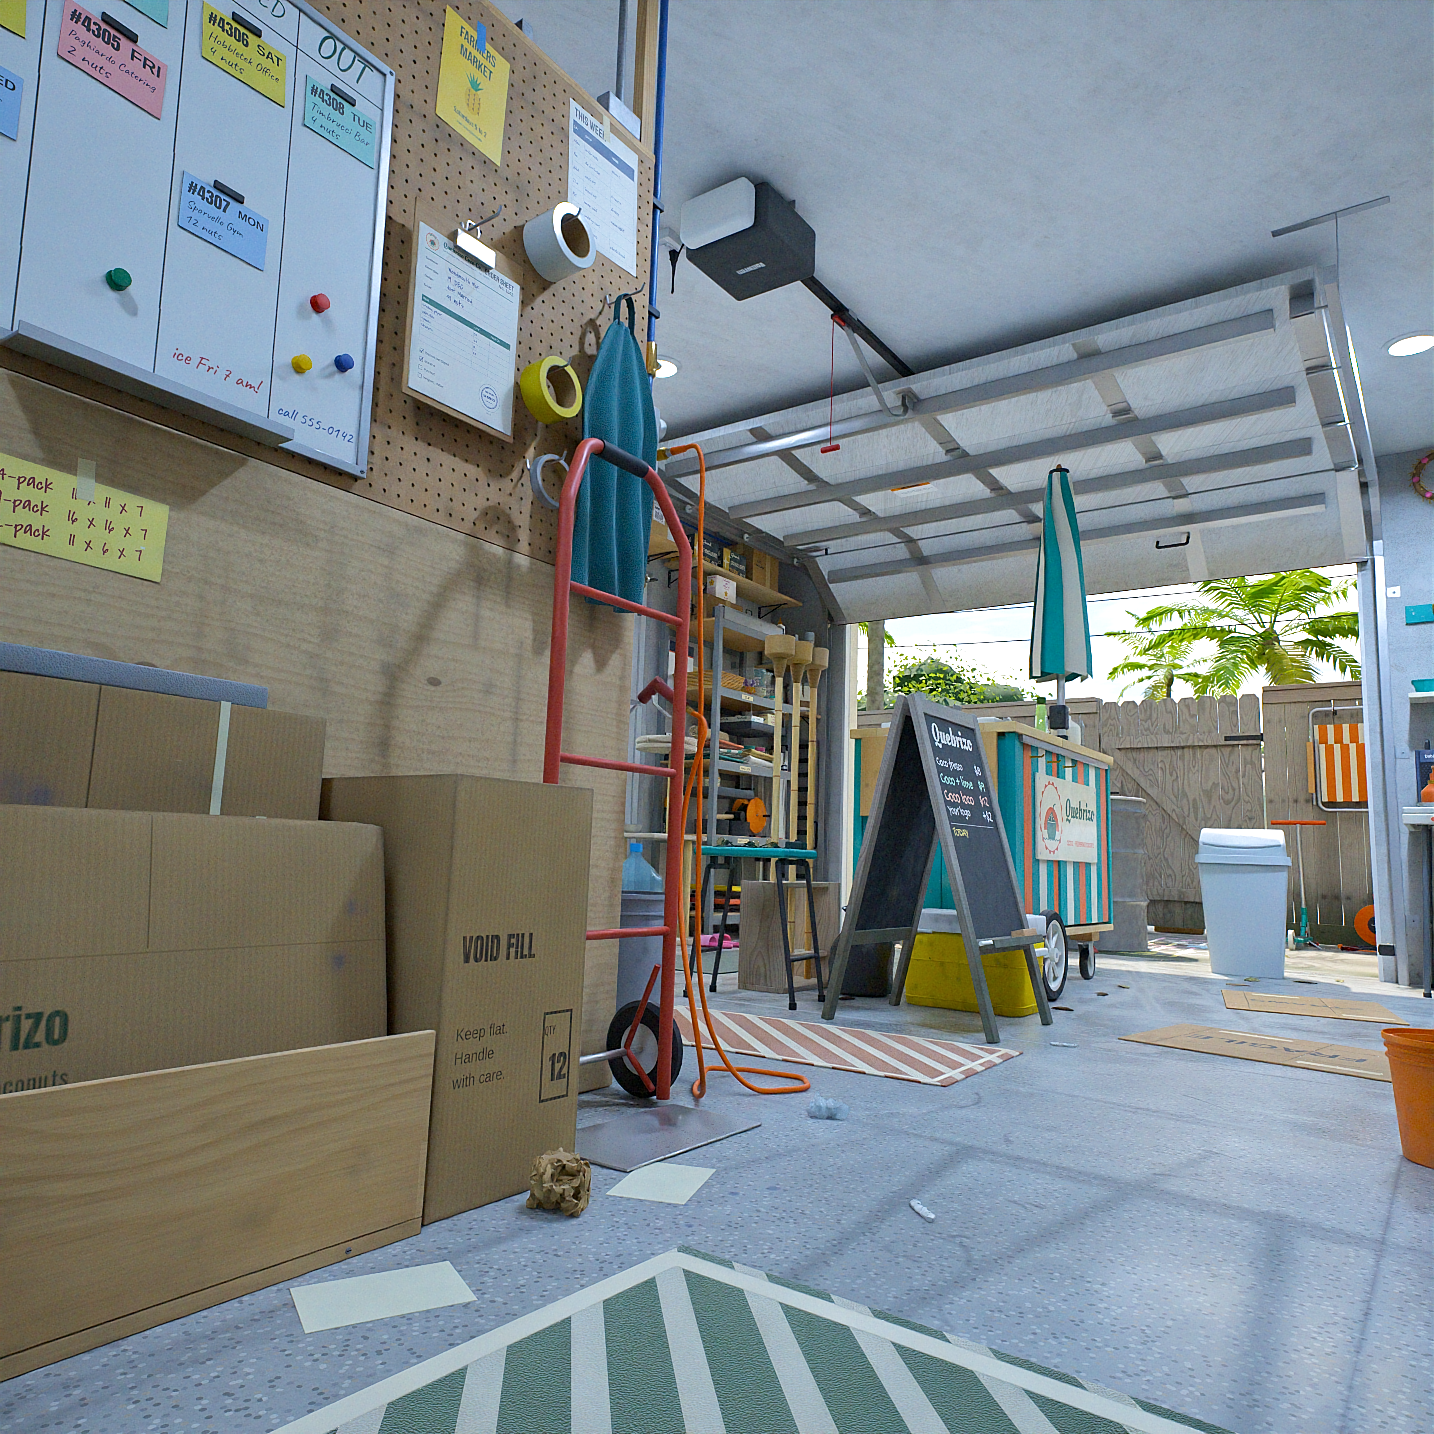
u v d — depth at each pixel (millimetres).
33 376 1193
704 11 2486
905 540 5752
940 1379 868
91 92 1255
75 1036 951
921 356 4087
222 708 1259
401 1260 1090
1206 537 5078
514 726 1767
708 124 2854
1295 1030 3011
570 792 1417
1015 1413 821
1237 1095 2073
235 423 1335
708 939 5008
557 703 1606
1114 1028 2891
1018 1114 1828
